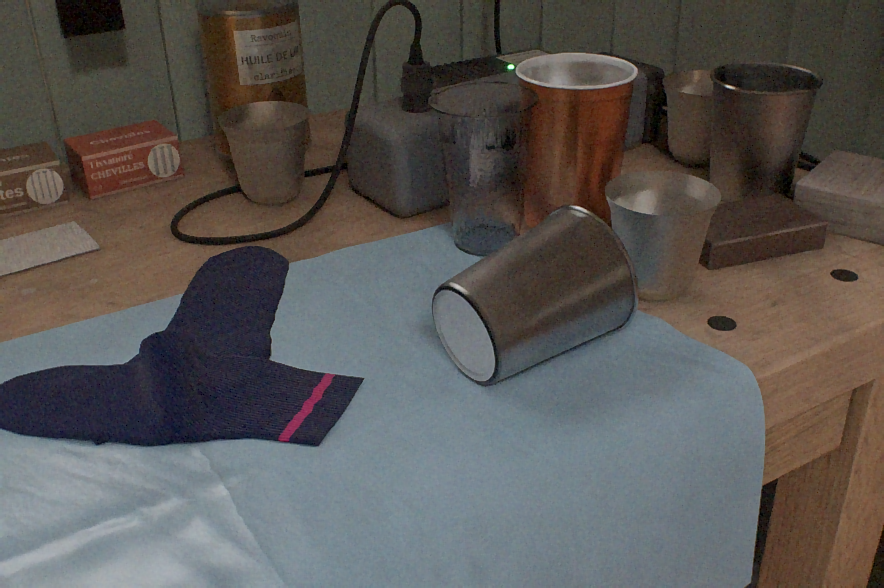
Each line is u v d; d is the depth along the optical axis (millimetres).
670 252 609
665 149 889
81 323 627
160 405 517
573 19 1138
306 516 459
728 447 542
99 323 626
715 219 700
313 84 995
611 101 670
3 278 688
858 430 762
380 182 761
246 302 640
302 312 631
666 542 524
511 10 1086
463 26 1062
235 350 588
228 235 744
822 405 728
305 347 594
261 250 711
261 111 810
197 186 833
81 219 776
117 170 815
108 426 517
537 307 525
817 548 837
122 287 672
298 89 872
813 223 690
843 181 727
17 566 430
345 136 743
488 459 490
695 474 528
